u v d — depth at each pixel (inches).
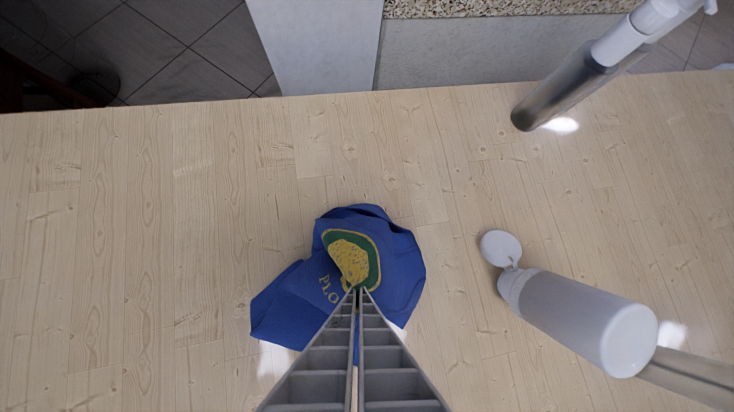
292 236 10.53
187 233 10.01
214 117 11.19
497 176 12.48
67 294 9.03
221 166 10.76
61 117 10.32
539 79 19.48
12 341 8.53
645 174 13.76
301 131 11.60
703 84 15.96
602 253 12.33
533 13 13.19
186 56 46.76
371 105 12.40
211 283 9.73
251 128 11.31
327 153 11.54
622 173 13.56
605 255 12.33
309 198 10.97
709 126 15.22
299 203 10.87
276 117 11.59
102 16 46.26
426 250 11.17
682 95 15.49
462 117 12.96
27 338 8.61
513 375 10.50
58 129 10.21
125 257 9.53
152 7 48.02
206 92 45.76
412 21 12.44
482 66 16.73
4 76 26.91
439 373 10.13
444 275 11.03
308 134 11.62
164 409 8.69
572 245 12.20
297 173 11.14
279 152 11.24
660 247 12.86
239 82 47.11
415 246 9.84
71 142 10.16
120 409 8.53
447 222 11.59
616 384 11.01
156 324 9.20
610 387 10.94
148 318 9.21
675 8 7.42
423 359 10.17
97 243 9.51
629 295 12.03
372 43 12.40
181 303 9.45
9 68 27.52
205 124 11.07
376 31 11.78
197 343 9.24
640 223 13.02
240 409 8.98
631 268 12.37
